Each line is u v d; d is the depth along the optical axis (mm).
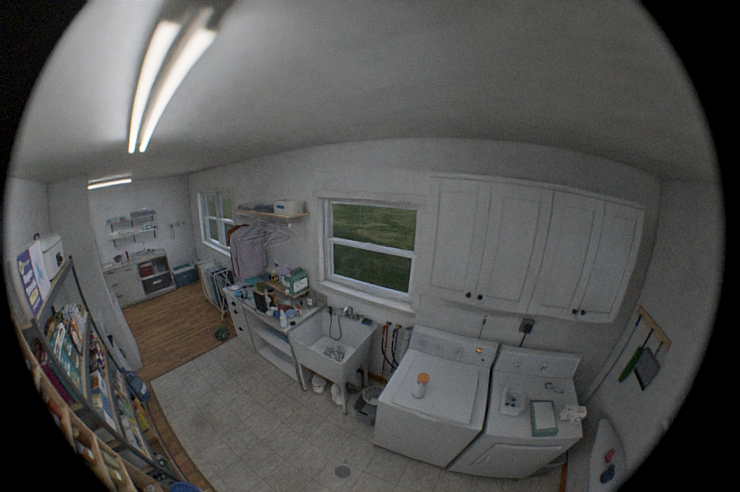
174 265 3880
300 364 1804
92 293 1006
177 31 160
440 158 1400
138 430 478
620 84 171
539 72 334
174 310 2879
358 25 307
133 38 121
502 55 327
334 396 1767
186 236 4131
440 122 1005
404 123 1096
